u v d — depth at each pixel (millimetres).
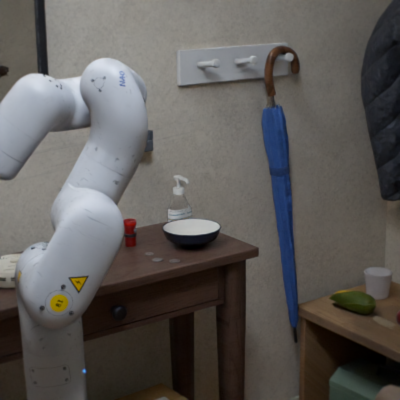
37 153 1984
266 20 2289
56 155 2014
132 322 1840
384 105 2413
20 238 2002
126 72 1203
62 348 1259
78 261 1160
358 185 2617
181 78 2150
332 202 2567
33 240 2023
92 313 1773
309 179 2494
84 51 2001
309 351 2538
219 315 2002
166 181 2208
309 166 2484
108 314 1797
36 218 2016
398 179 2485
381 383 2449
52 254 1155
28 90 1233
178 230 2028
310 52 2401
